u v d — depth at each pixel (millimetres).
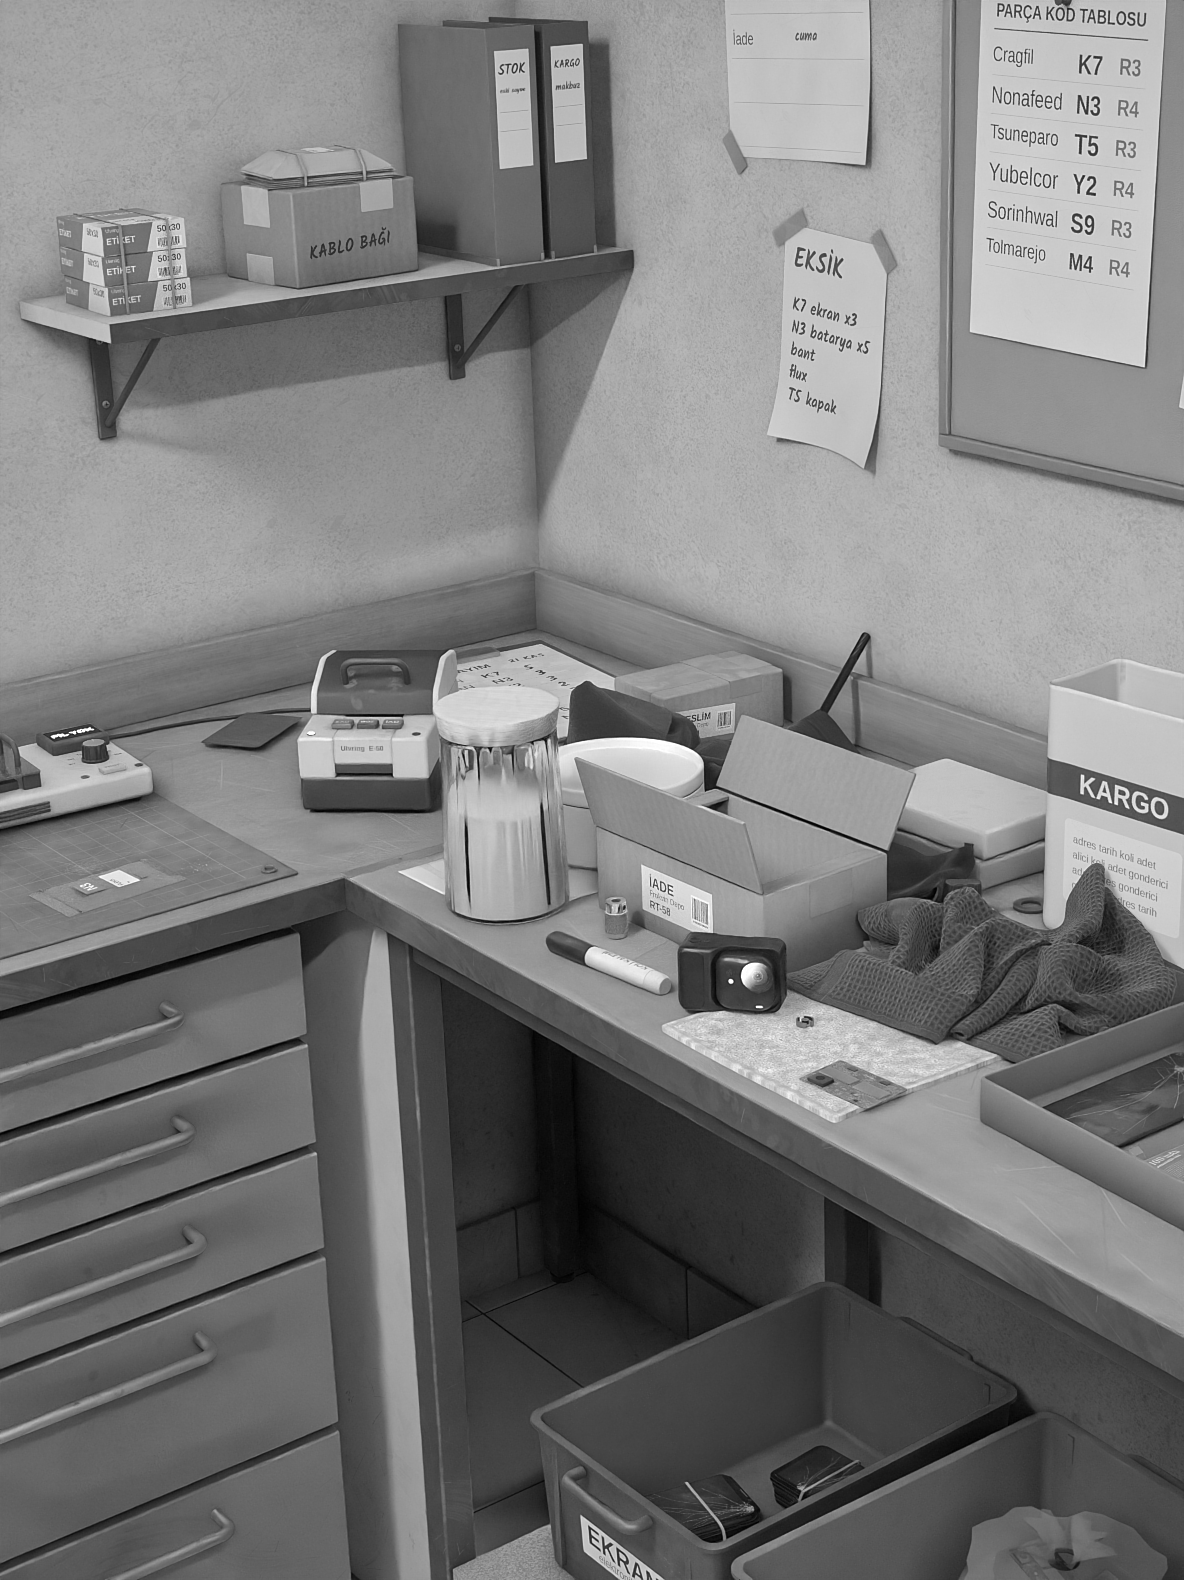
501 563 2993
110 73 2558
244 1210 2354
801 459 2596
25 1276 2233
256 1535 2460
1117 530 2268
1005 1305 2641
